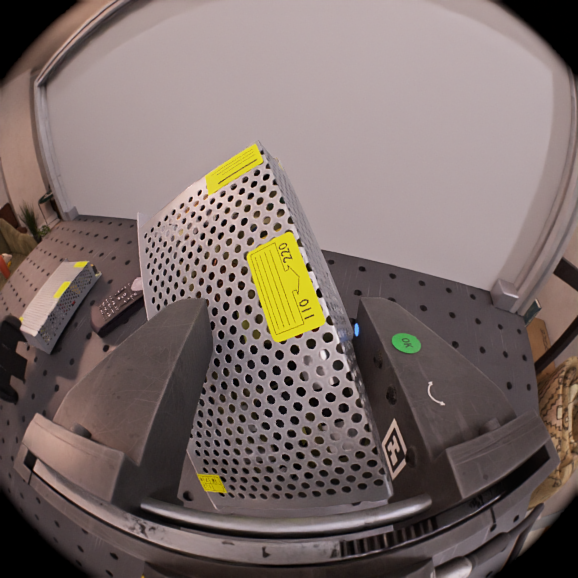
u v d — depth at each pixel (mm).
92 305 332
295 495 84
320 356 96
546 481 132
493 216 268
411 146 258
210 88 270
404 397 57
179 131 332
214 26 189
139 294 321
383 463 76
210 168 371
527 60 74
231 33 198
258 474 91
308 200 365
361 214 352
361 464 77
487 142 206
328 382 88
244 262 108
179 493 167
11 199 1453
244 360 101
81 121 338
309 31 183
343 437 82
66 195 538
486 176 237
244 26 188
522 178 208
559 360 726
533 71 81
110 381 56
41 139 345
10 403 166
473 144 218
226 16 175
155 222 137
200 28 191
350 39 180
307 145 304
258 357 99
